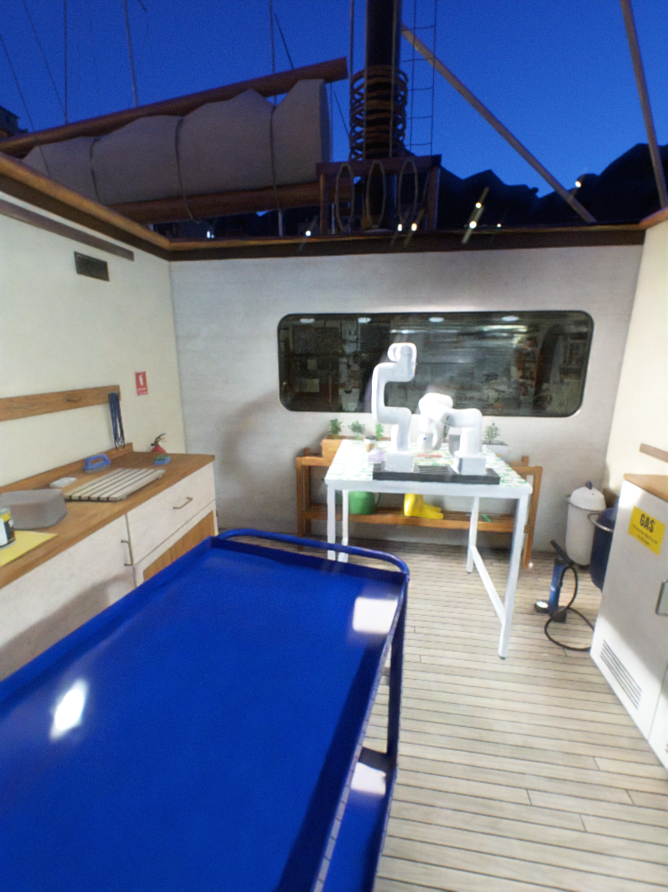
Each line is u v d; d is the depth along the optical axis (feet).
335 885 2.949
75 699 2.216
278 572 3.505
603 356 8.498
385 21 10.321
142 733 2.019
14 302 5.627
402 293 8.813
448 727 5.134
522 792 4.375
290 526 10.646
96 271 7.115
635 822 4.096
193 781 1.793
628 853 3.842
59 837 1.585
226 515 10.868
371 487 5.868
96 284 7.170
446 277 8.598
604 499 8.862
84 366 6.960
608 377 8.582
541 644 6.603
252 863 1.505
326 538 10.377
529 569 8.900
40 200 5.978
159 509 6.172
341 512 9.662
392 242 8.596
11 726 2.055
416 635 6.810
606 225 7.865
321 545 3.870
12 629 3.779
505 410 14.539
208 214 12.486
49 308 6.205
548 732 5.069
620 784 4.458
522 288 8.424
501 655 6.250
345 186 11.542
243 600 3.107
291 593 3.199
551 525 9.551
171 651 2.574
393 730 3.715
